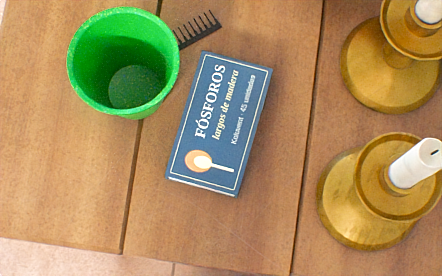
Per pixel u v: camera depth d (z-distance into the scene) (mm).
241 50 774
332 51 774
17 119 763
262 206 749
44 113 764
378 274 739
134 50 737
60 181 753
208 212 748
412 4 625
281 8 781
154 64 748
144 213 748
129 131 761
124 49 734
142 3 781
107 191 751
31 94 767
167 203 750
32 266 1533
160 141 759
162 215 748
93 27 676
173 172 733
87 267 1532
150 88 761
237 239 744
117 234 745
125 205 750
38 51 774
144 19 676
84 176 754
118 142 759
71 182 753
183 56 773
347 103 765
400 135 627
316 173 754
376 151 628
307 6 781
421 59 637
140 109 657
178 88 768
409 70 746
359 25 772
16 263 1533
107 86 758
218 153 736
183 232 745
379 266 740
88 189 752
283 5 781
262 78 748
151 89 760
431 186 624
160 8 784
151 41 708
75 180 753
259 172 754
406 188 604
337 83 768
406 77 748
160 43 697
